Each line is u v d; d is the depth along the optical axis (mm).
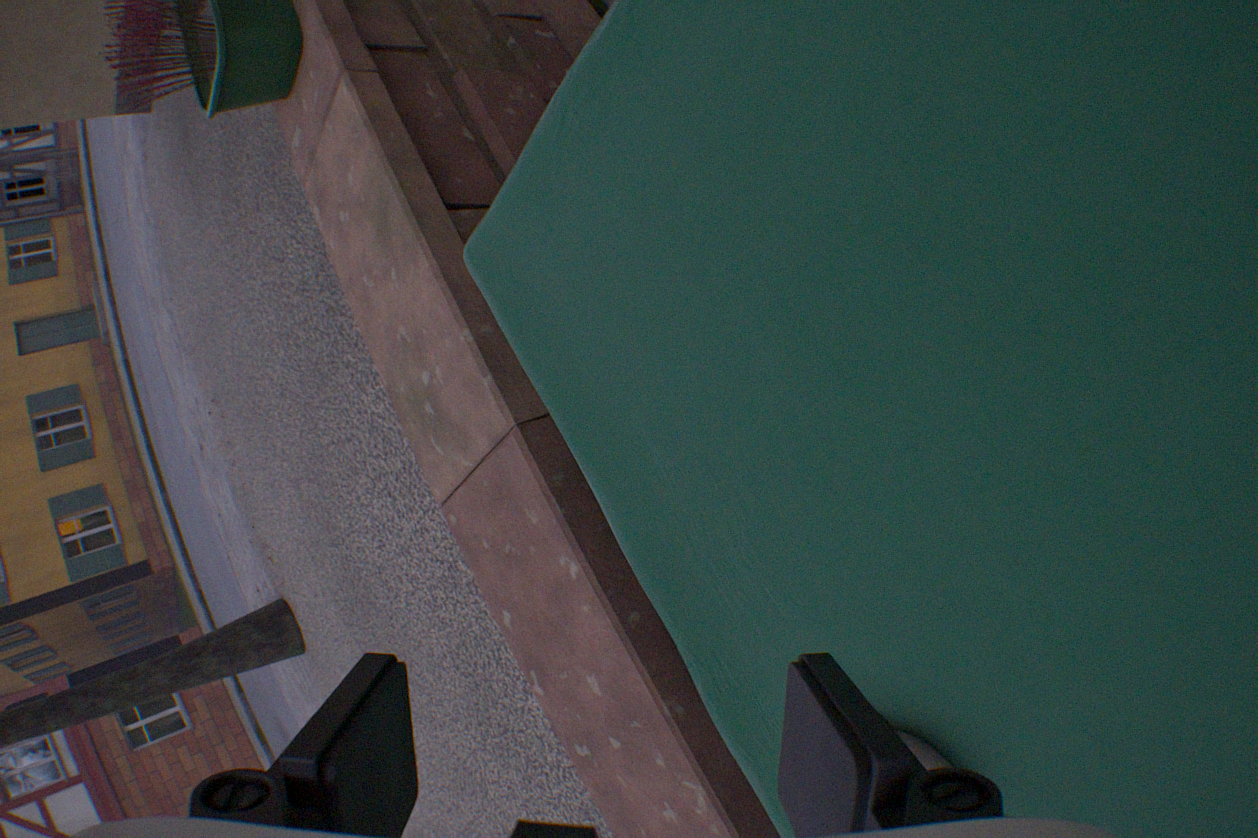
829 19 352
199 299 4837
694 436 512
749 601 512
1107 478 309
